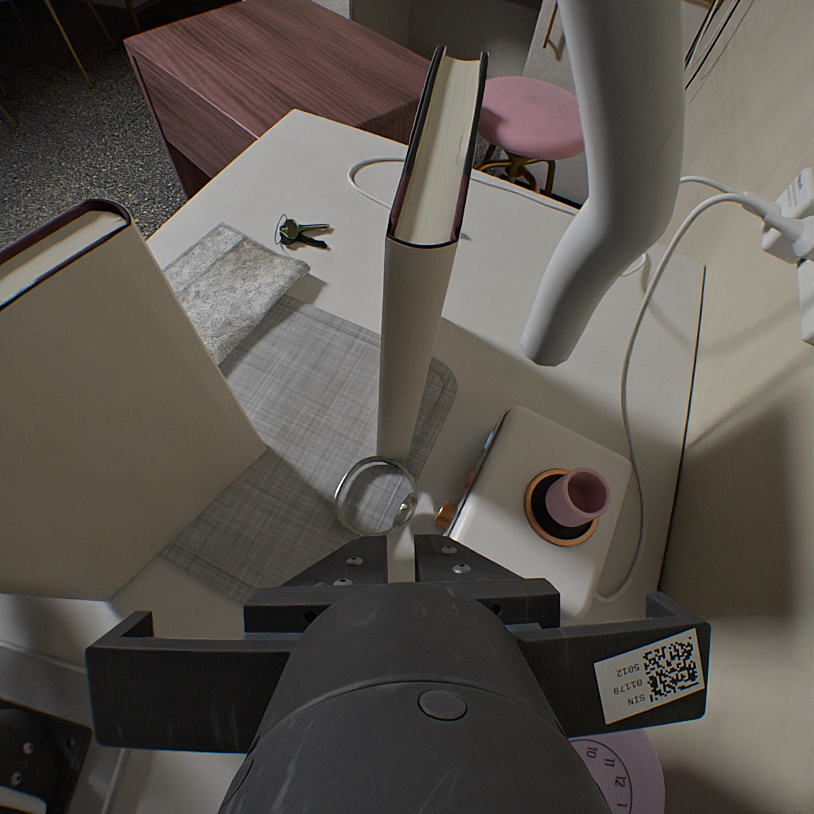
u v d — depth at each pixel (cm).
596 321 41.6
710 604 25.0
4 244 133.9
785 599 19.8
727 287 40.2
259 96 79.1
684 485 34.0
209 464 26.9
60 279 12.4
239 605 28.0
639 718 9.6
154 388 18.8
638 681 9.6
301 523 30.4
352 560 15.2
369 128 79.3
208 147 92.3
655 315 42.8
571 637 9.6
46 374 13.9
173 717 9.1
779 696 17.4
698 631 9.7
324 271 41.3
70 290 12.9
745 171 45.5
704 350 40.1
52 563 20.0
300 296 39.7
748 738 17.9
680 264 46.7
